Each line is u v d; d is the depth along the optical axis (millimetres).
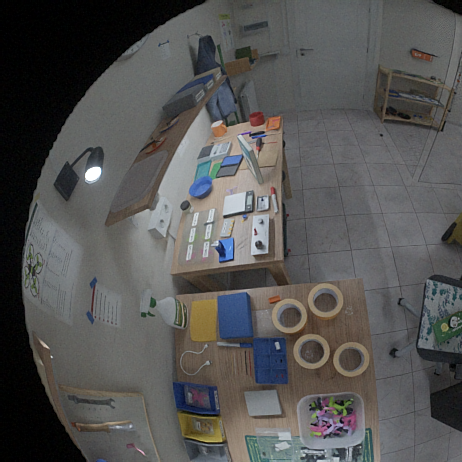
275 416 675
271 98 2160
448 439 1153
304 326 763
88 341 303
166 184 769
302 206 1845
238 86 1573
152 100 472
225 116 1181
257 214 877
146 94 410
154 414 499
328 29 1163
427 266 1646
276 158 987
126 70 180
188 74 651
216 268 807
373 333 1491
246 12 694
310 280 1627
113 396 321
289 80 1920
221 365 738
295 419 671
